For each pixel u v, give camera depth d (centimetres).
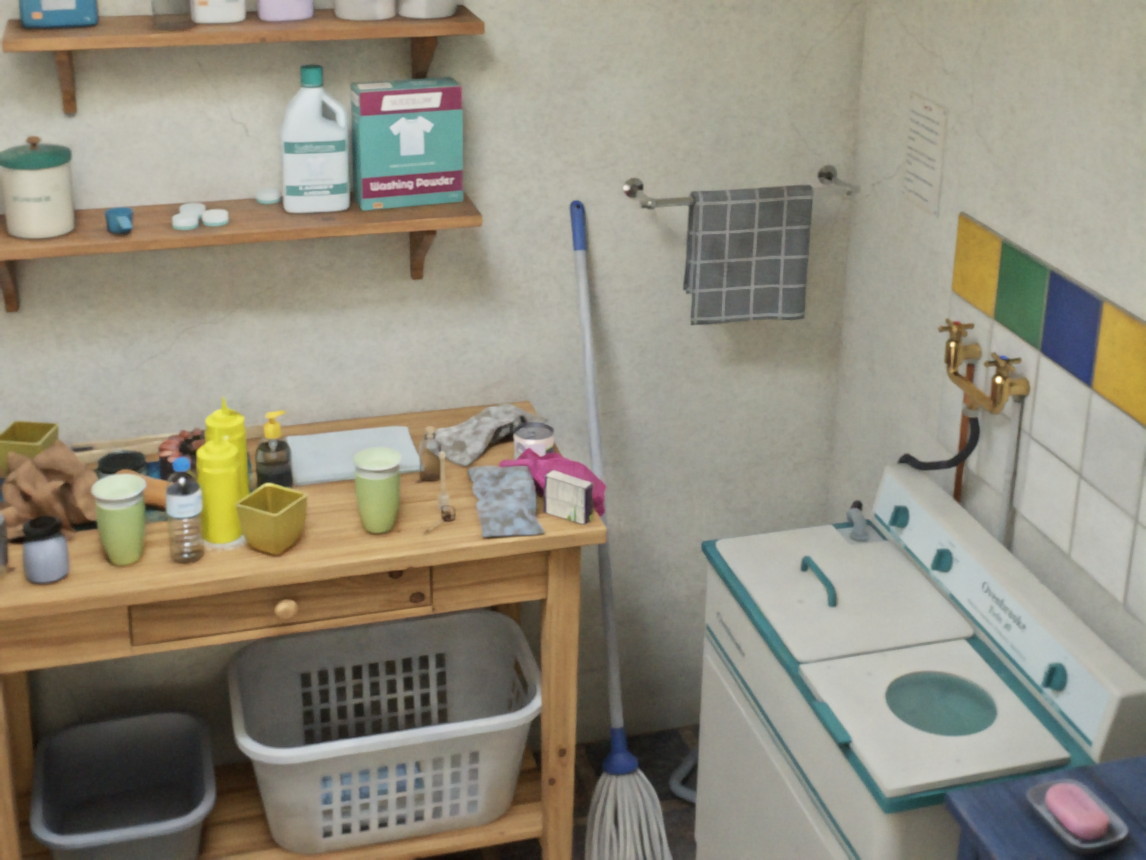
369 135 283.2
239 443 273.6
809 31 314.8
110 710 318.2
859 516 290.9
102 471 283.2
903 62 302.9
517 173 306.7
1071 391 253.5
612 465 333.4
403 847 295.9
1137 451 237.6
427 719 340.3
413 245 300.6
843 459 343.0
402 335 310.5
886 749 229.6
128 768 308.8
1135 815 207.2
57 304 289.3
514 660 315.3
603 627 345.7
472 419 303.3
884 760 227.2
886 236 315.3
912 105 300.2
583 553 338.2
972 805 208.5
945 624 262.7
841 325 338.6
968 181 282.4
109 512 253.1
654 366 328.8
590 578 340.7
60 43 257.8
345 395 311.1
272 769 283.0
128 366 296.8
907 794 222.6
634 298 322.5
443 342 313.5
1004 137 269.6
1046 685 239.1
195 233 273.1
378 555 262.8
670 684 355.7
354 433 303.2
